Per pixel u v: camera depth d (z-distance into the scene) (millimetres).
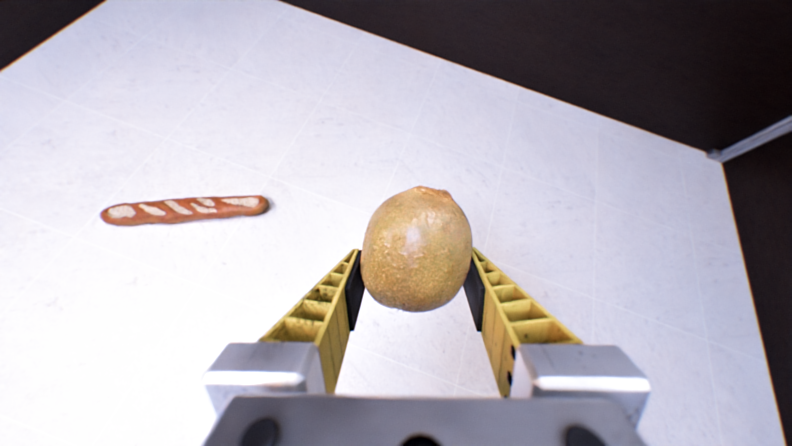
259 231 462
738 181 622
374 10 651
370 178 530
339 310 97
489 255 496
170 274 418
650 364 453
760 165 592
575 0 514
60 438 330
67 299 389
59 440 330
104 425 340
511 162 590
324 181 515
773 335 484
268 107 569
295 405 51
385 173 539
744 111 577
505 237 515
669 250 549
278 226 469
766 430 434
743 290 533
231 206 447
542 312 85
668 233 566
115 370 363
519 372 67
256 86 587
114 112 519
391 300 108
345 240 474
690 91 579
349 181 522
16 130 480
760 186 579
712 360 469
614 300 491
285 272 440
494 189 556
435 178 549
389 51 686
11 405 337
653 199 598
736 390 454
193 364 376
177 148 505
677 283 521
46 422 335
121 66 564
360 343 412
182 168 490
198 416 355
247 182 495
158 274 416
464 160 577
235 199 455
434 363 414
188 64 588
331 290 102
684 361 463
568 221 547
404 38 685
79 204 443
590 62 594
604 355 64
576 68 614
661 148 666
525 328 81
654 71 569
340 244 470
